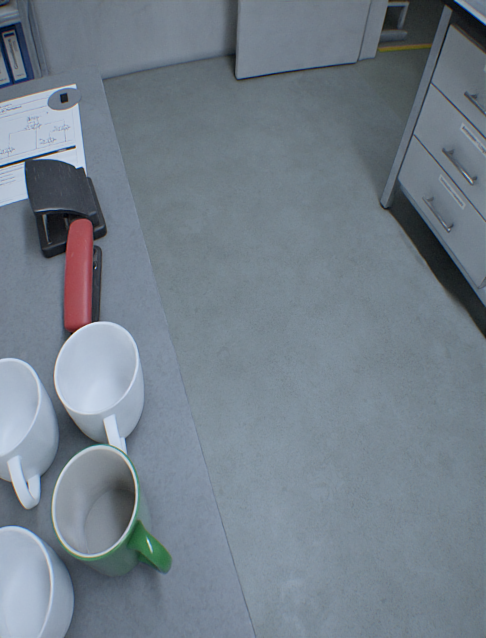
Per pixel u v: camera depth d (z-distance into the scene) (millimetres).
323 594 1015
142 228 1642
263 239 1650
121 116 2046
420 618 989
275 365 1353
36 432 363
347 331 1441
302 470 1180
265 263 1584
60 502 324
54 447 409
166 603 363
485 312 1528
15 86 804
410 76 2500
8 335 497
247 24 2084
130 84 2215
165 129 2003
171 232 1640
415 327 1469
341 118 2156
